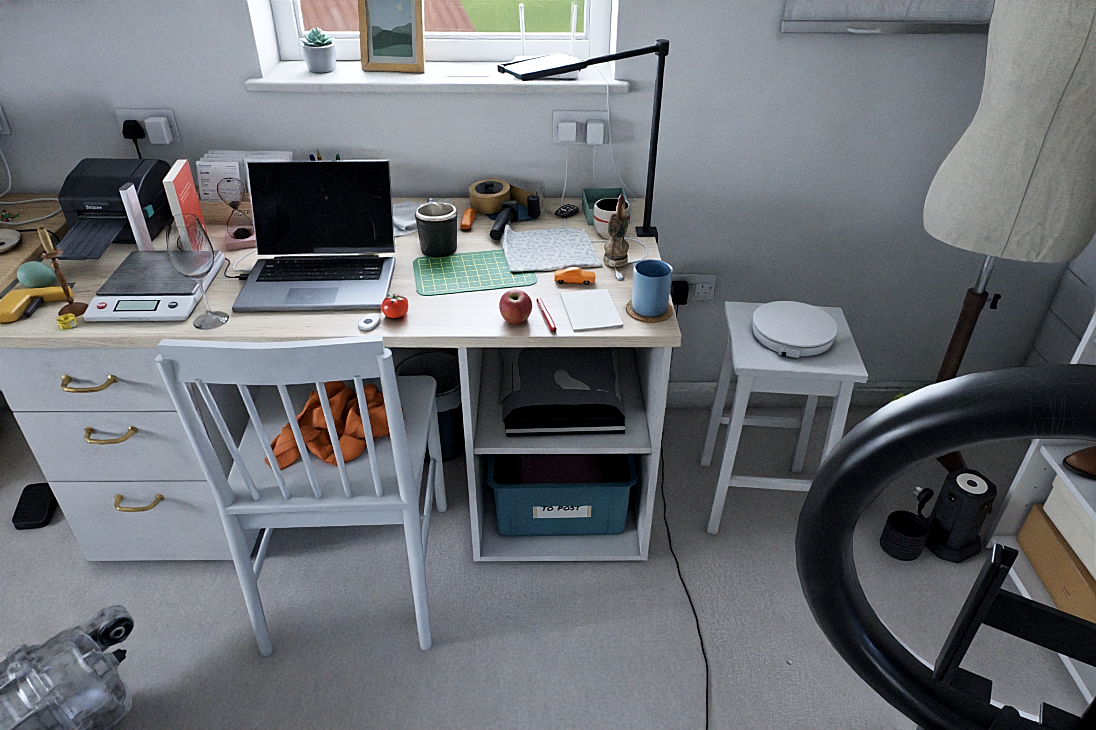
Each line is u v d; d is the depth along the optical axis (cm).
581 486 194.8
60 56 192.7
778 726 169.5
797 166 212.1
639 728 168.8
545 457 219.7
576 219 203.4
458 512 219.5
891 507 222.5
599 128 200.8
